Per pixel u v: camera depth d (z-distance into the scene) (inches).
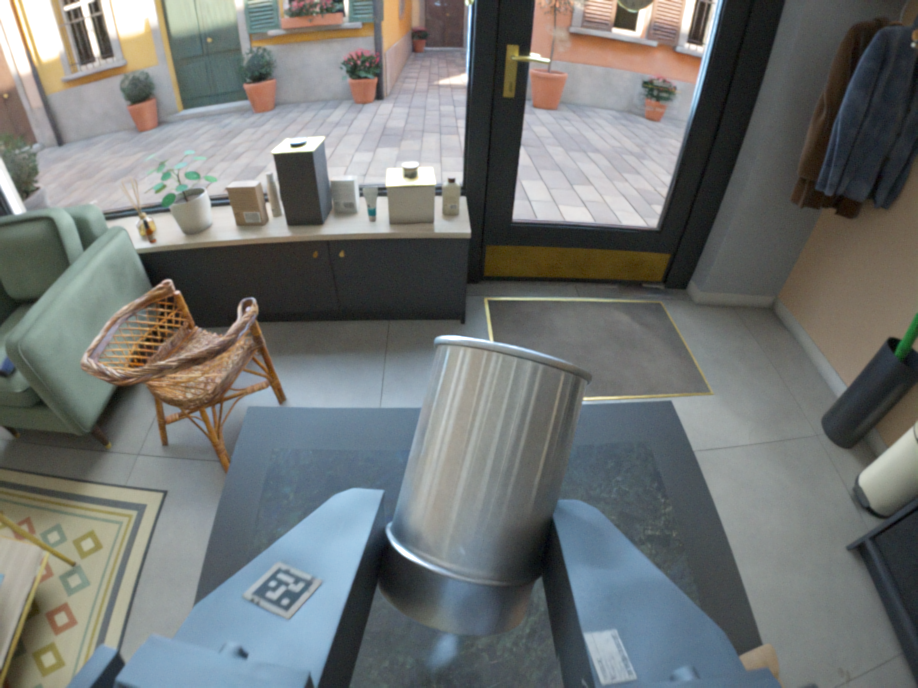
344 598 3.37
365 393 60.78
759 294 78.85
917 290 45.24
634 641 2.95
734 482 51.00
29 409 41.02
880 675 29.82
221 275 62.20
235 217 58.97
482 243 75.37
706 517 15.95
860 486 47.25
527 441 4.37
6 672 23.98
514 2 47.29
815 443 55.30
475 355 4.57
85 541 39.89
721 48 50.08
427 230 59.11
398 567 4.47
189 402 43.53
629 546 4.18
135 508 44.33
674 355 68.69
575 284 82.25
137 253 57.57
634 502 16.51
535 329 71.95
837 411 54.25
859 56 36.56
